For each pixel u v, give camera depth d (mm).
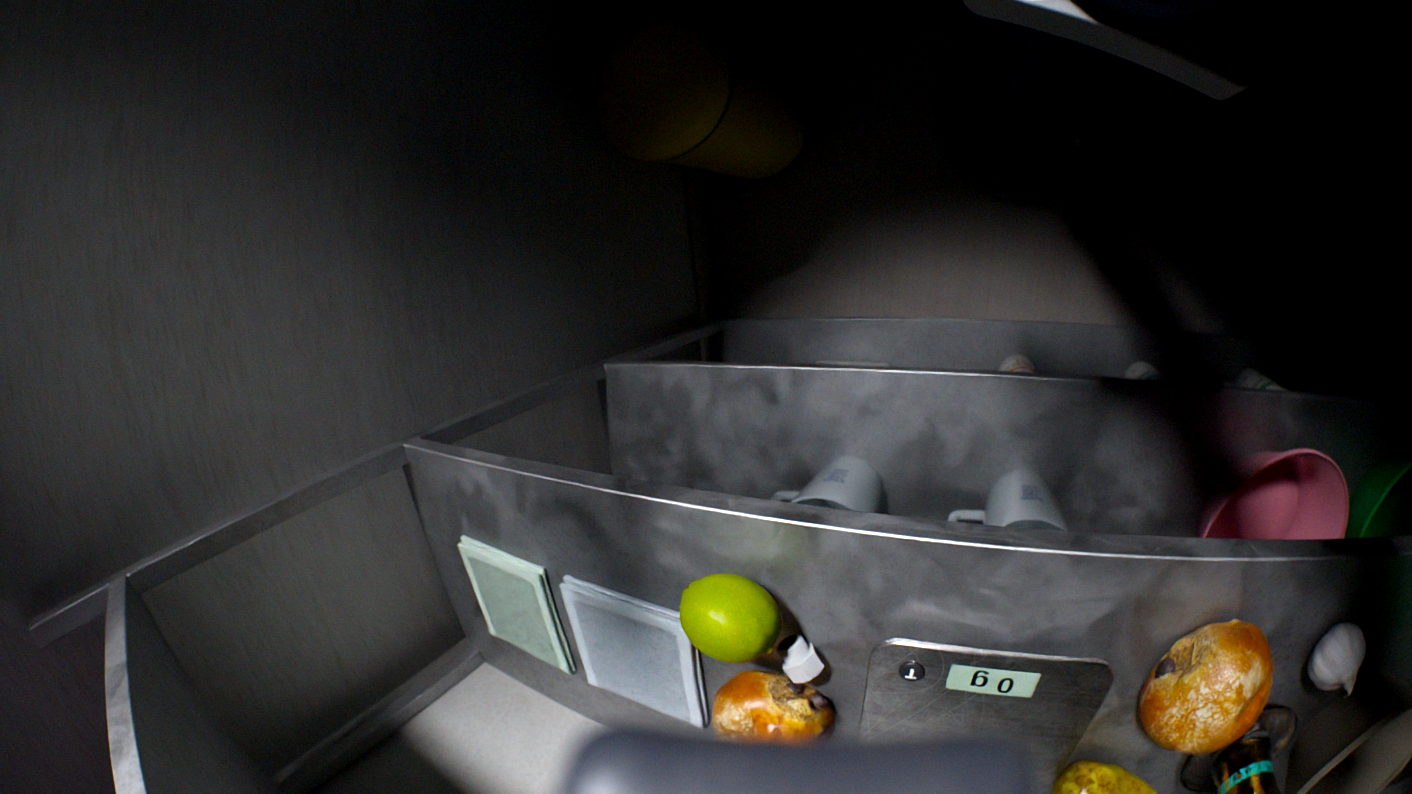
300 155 437
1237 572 168
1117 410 495
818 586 317
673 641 395
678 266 1204
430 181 614
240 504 414
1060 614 237
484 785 441
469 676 622
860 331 1105
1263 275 623
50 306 191
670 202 1155
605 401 902
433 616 656
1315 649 123
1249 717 128
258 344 431
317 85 429
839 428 701
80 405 236
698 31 690
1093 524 545
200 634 345
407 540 624
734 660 295
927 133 966
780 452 760
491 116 685
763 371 732
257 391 434
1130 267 822
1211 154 618
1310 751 101
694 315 1284
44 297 183
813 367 695
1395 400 354
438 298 655
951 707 273
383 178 548
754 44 1074
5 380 144
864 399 670
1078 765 238
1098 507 537
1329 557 124
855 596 306
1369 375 413
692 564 366
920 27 873
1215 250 687
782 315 1291
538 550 463
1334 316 506
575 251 895
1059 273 918
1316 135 399
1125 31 125
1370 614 94
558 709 567
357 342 550
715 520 342
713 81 708
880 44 934
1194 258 725
